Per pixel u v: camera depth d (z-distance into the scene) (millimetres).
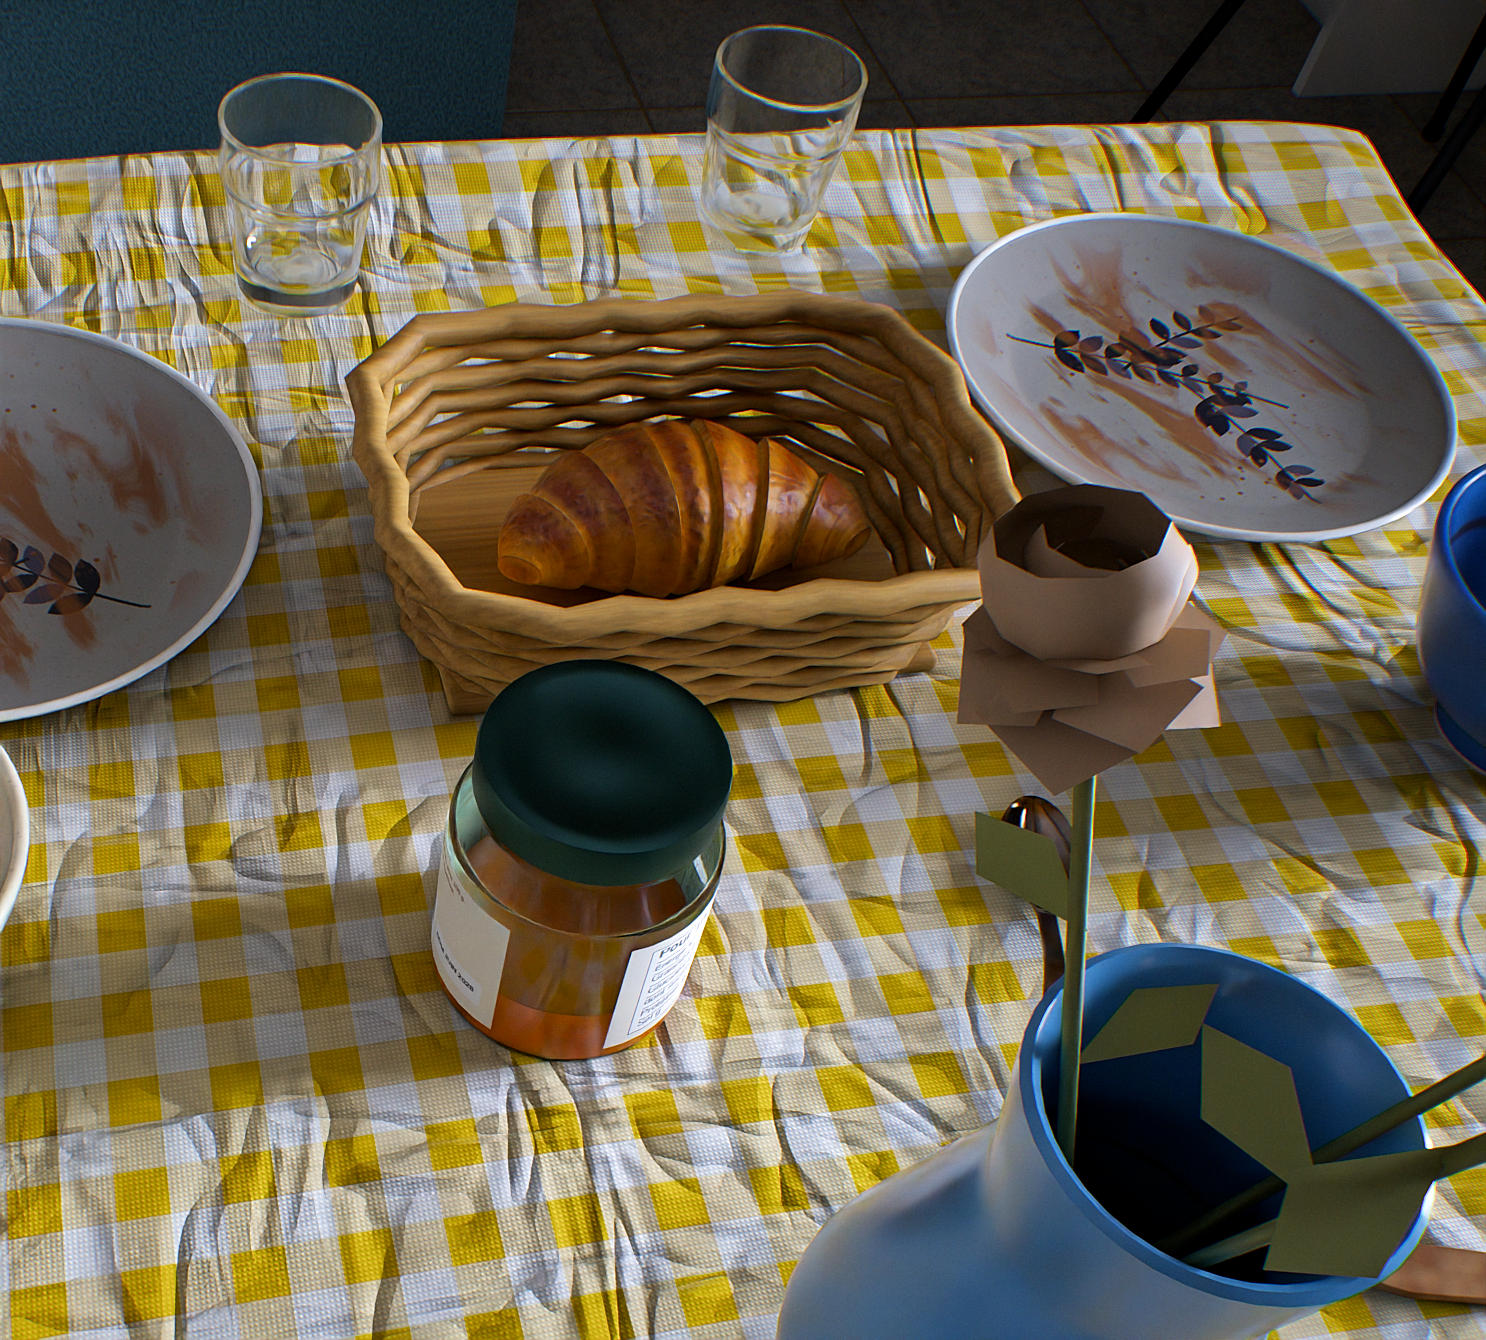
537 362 661
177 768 596
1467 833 626
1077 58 2367
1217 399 741
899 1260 381
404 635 639
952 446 640
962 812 613
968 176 821
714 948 572
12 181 755
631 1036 537
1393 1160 227
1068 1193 312
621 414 677
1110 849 609
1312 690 660
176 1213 505
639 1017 529
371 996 551
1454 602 590
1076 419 726
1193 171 840
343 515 671
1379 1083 333
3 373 683
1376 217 837
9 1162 510
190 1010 543
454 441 672
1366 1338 513
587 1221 514
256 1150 518
